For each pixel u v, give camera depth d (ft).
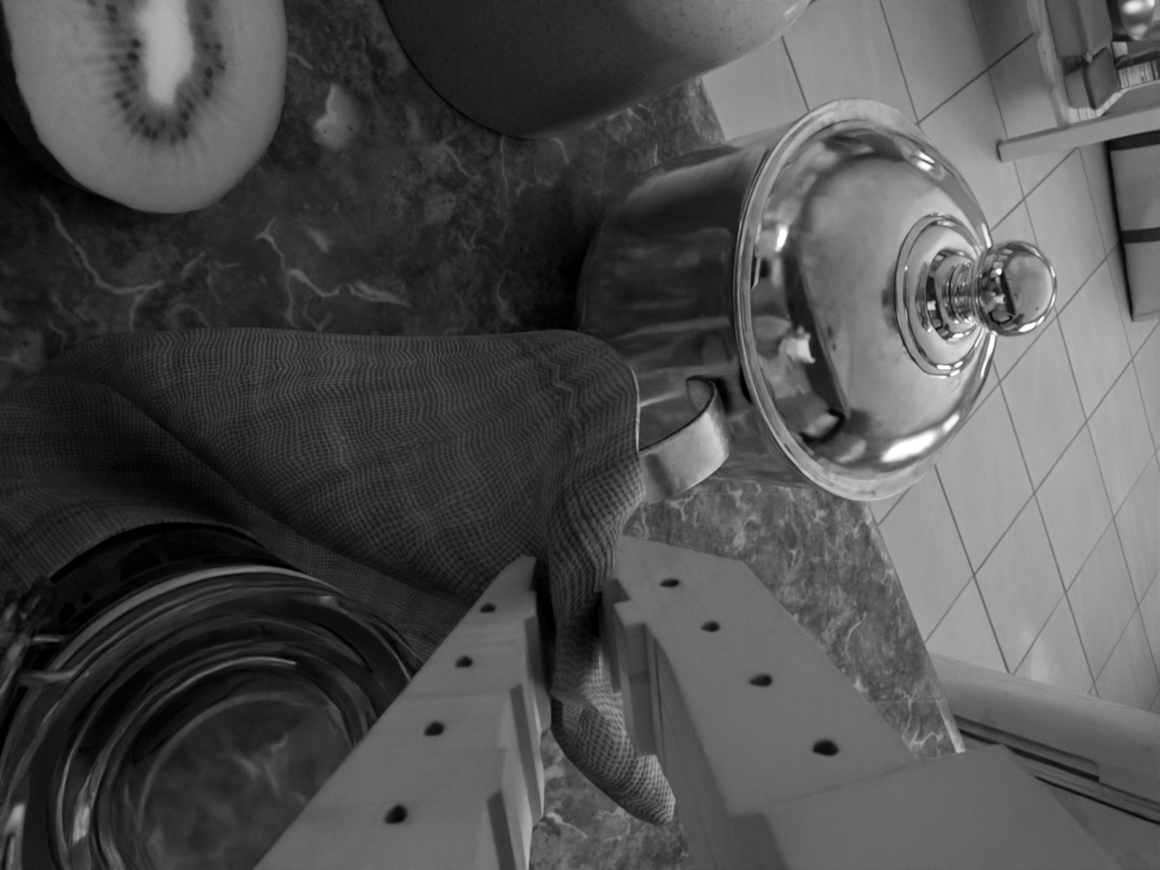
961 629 6.639
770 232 0.559
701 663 0.269
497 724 0.256
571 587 0.316
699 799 0.248
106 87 0.464
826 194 0.556
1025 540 7.177
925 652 1.136
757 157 0.591
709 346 0.586
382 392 0.461
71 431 0.549
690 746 0.249
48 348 0.549
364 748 0.252
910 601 6.230
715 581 0.315
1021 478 7.121
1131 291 8.123
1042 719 2.938
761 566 0.941
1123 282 8.159
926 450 0.620
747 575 0.316
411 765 0.243
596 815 0.814
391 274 0.684
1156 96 7.385
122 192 0.488
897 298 0.559
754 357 0.566
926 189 0.582
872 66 5.849
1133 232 7.845
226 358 0.488
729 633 0.282
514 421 0.414
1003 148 6.745
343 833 0.222
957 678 3.280
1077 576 7.731
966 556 6.665
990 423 6.823
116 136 0.476
